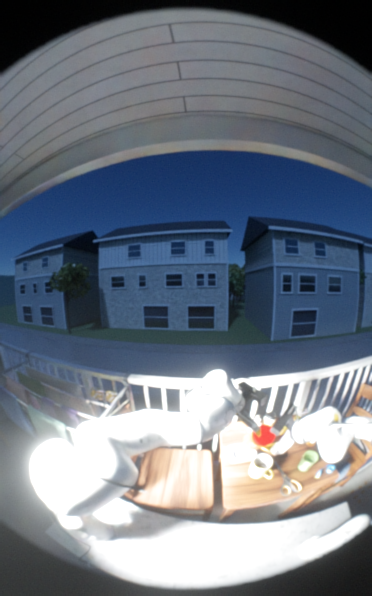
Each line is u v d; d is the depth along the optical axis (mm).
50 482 103
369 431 164
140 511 293
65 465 149
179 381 858
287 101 406
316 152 603
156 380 864
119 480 132
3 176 670
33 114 301
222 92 455
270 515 373
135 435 224
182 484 541
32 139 499
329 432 223
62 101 326
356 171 566
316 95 264
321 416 266
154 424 255
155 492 478
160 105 566
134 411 915
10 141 385
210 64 260
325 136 562
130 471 150
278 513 367
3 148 396
